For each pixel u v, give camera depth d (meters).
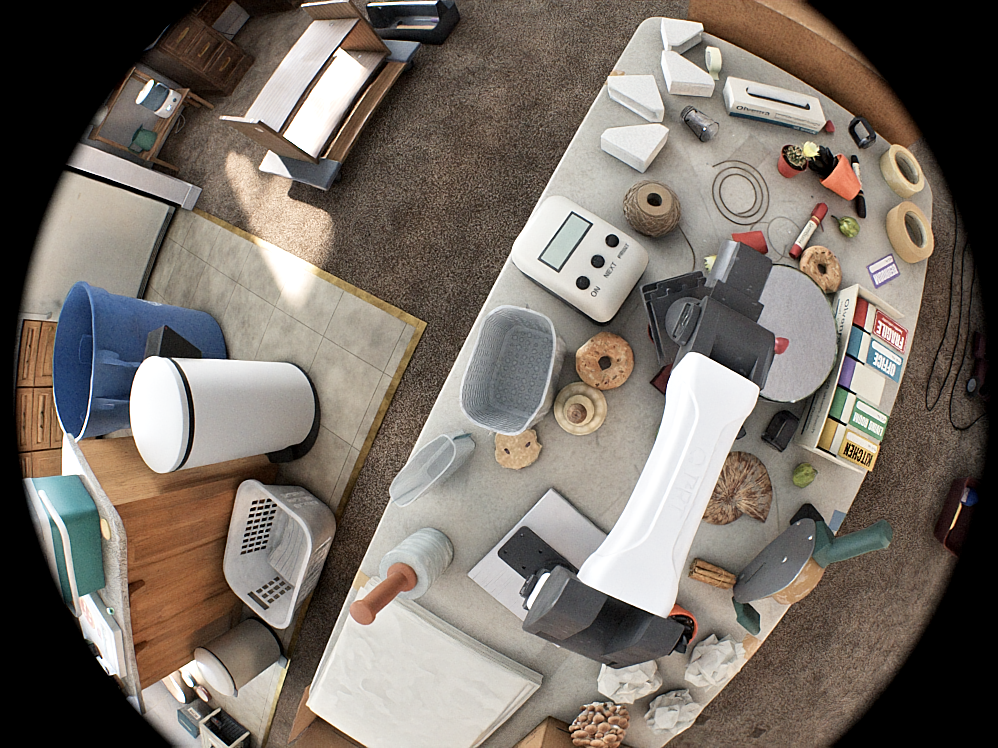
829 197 0.584
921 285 0.536
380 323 1.565
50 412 1.497
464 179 1.501
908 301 0.548
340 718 0.770
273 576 1.638
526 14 1.441
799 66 0.585
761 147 0.611
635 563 0.260
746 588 0.573
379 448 1.578
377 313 1.568
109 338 1.049
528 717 0.710
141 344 1.223
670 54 0.597
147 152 1.639
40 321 1.269
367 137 1.591
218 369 1.171
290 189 1.674
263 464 1.611
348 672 0.756
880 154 0.542
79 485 0.798
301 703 0.999
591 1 1.376
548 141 1.435
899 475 1.146
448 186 1.513
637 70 0.656
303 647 1.693
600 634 0.296
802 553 0.505
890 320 0.510
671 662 0.653
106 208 1.349
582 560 0.675
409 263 1.544
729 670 0.555
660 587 0.254
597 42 1.385
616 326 0.677
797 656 1.224
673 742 1.326
